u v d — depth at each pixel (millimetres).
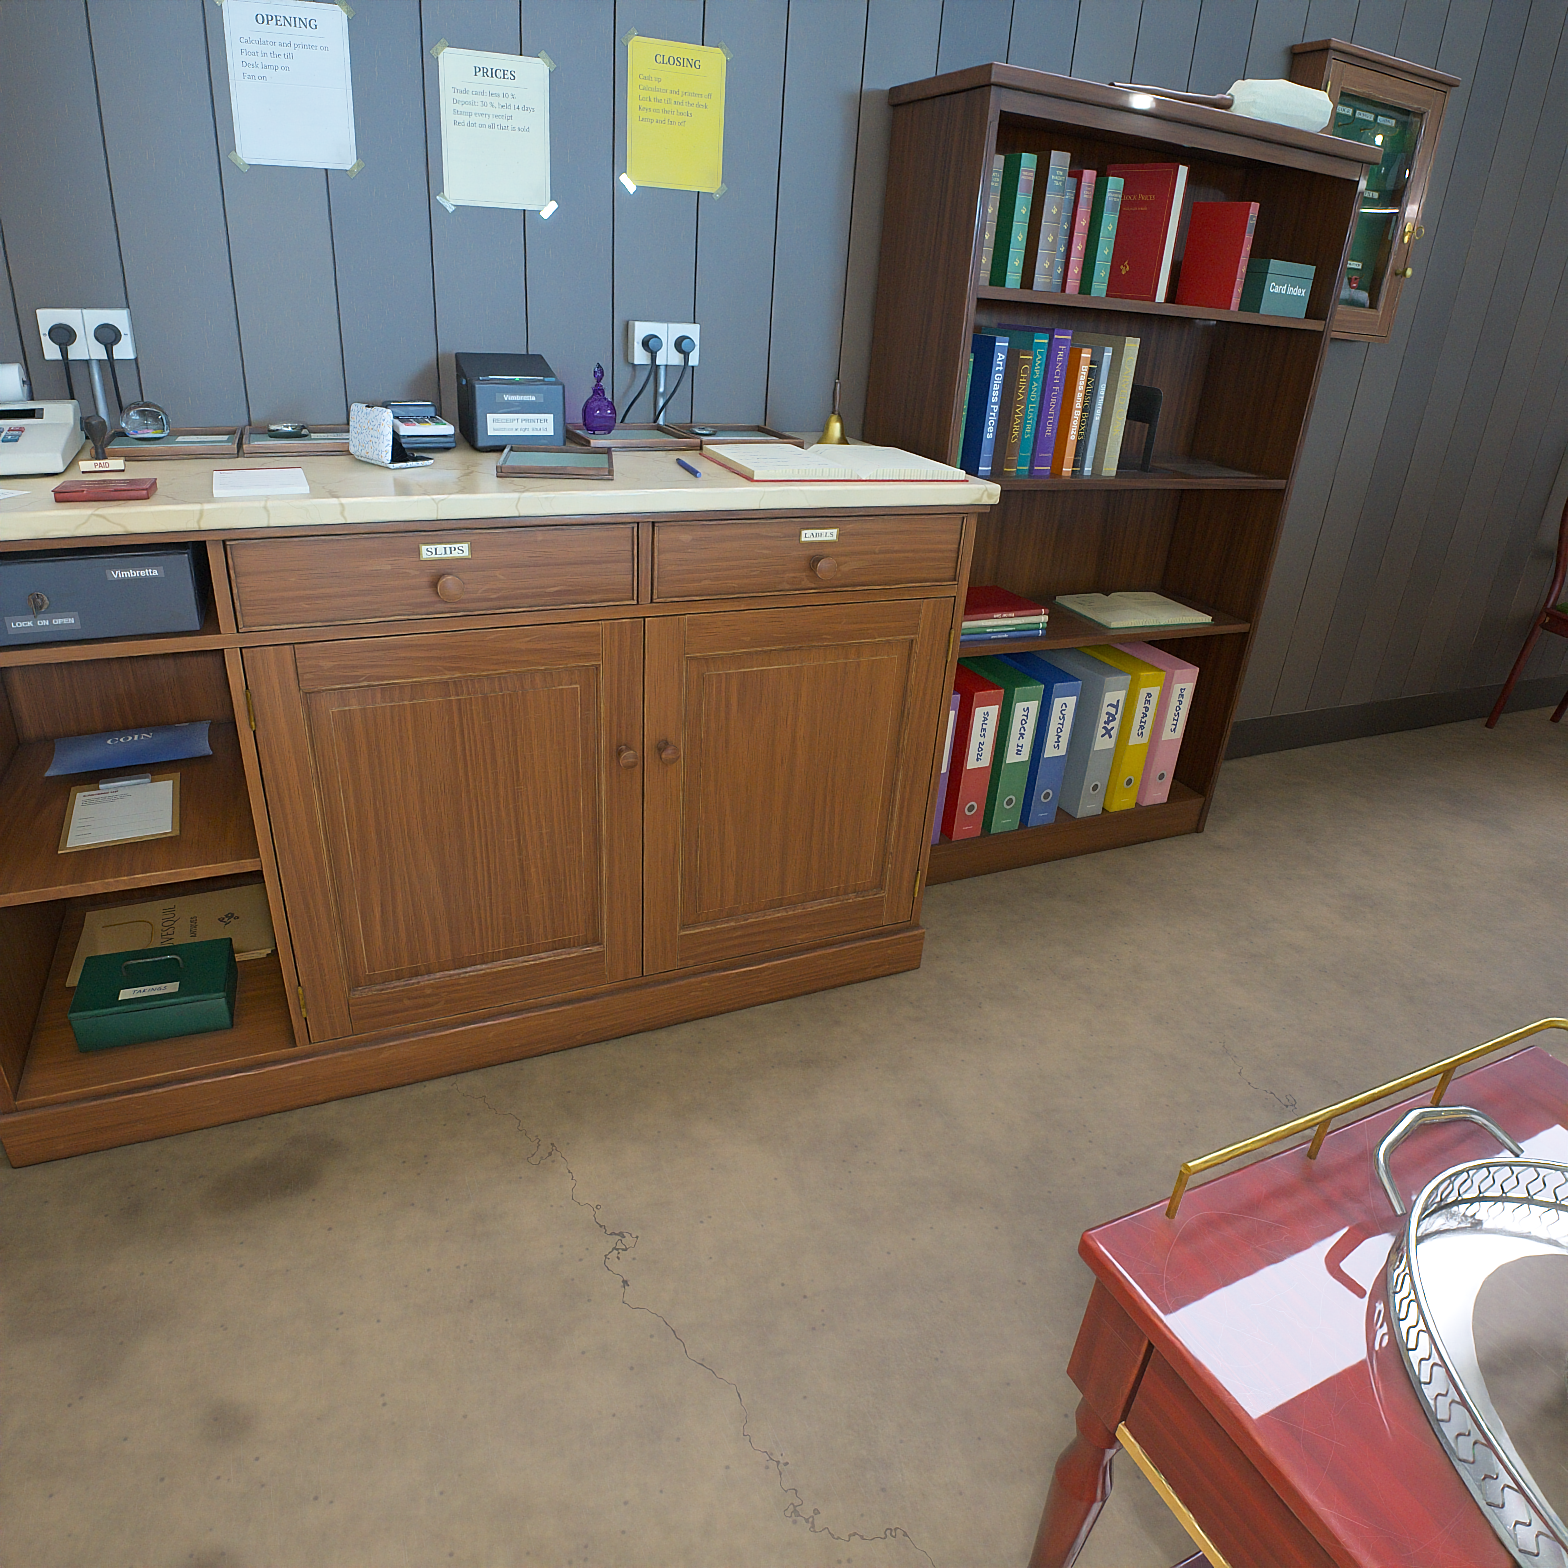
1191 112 1688
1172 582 2505
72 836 1366
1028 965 1993
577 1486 1068
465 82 1534
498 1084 1612
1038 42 1867
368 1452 1081
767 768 1638
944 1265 1357
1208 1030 1841
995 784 2215
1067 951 2044
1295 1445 407
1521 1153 522
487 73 1541
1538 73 2386
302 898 1404
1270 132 1766
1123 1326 498
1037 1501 1080
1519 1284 479
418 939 1510
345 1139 1485
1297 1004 1925
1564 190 2589
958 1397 1187
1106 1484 562
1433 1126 583
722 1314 1271
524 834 1509
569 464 1442
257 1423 1098
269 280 1543
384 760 1374
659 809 1583
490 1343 1212
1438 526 2944
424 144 1550
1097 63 1931
